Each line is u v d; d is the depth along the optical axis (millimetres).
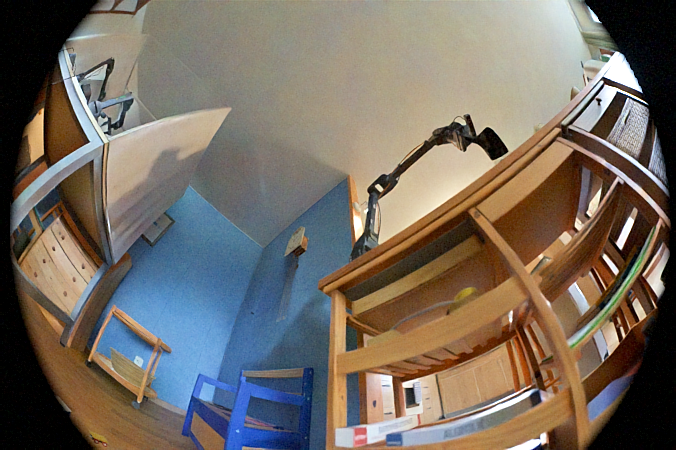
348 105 1712
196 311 1500
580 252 187
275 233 2683
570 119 206
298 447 382
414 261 515
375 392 533
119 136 321
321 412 533
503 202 338
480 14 798
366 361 350
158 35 763
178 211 1871
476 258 407
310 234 1813
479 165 2009
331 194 2150
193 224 1997
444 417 1809
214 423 358
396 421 318
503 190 353
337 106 1719
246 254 2506
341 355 403
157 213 1141
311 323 970
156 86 1252
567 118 216
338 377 370
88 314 382
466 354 444
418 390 1557
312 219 2051
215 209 2424
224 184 2212
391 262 513
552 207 307
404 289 490
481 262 417
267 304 1498
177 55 1086
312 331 921
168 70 1174
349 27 1191
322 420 500
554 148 257
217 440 286
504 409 127
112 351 408
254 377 866
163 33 779
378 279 559
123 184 502
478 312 260
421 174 2143
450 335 272
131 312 887
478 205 393
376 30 1199
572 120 203
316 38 1267
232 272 2160
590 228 147
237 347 1366
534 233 361
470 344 394
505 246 285
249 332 1394
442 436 162
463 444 111
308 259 1502
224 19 959
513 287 233
